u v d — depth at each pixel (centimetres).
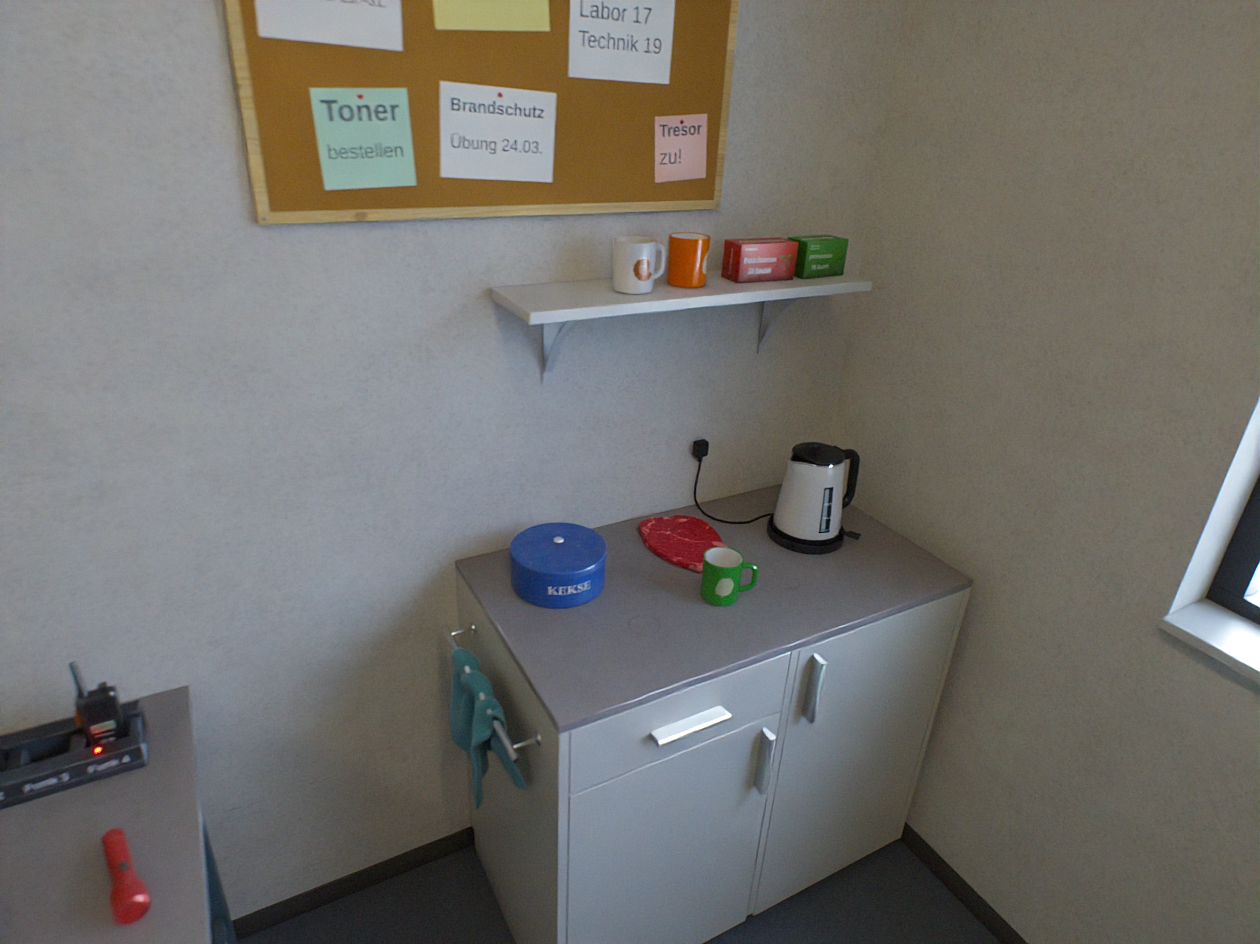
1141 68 131.6
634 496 188.9
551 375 163.9
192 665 152.1
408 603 170.2
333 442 147.7
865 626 160.0
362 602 164.6
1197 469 134.9
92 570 136.2
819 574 172.3
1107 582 152.5
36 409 122.7
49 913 110.8
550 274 155.2
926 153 171.5
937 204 171.4
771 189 172.3
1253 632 139.2
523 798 155.8
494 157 139.0
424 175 134.7
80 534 133.0
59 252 116.1
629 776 142.4
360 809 187.0
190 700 149.6
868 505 206.1
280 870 182.7
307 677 165.5
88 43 108.3
